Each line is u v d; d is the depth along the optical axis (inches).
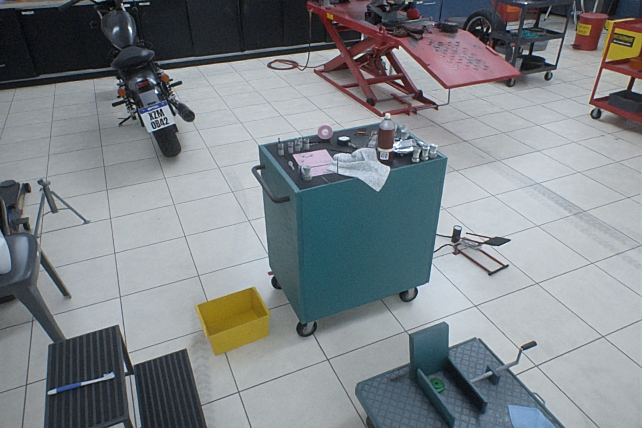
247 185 135.33
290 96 198.60
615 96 168.13
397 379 70.85
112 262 106.46
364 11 194.69
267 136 164.15
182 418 63.41
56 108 189.56
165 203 127.53
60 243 112.74
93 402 55.70
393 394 68.68
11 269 77.97
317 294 80.77
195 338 87.38
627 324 89.14
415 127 169.41
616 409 74.19
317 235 74.11
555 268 103.05
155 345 86.08
